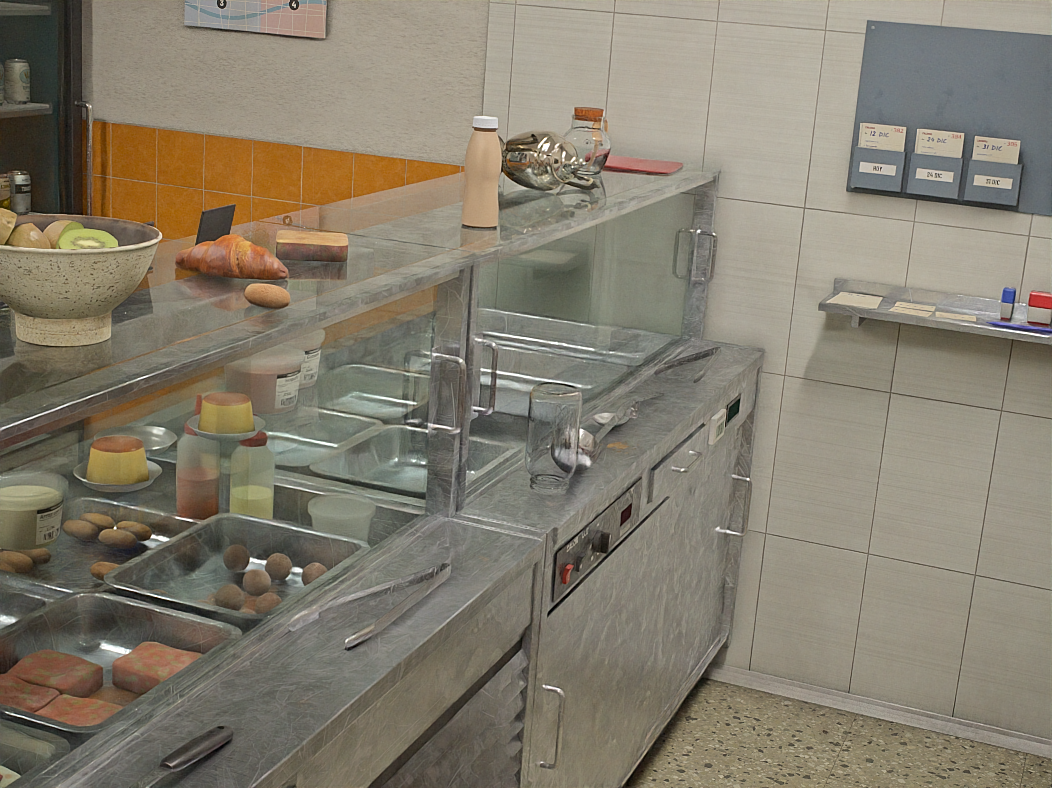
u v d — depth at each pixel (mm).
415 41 3852
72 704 1808
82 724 1760
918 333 3538
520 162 2941
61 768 1621
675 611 3368
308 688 1833
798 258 3605
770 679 3865
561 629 2564
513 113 3789
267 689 1823
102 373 1580
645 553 2985
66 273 1575
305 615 2003
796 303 3630
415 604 2091
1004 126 3362
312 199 4054
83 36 4218
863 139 3452
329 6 3920
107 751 1643
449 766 2194
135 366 1614
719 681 3890
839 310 3422
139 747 1672
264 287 1871
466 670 2169
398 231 2516
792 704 3795
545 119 3762
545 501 2526
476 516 2435
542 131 2949
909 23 3391
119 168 4261
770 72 3532
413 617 2049
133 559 2159
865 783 3444
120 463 1840
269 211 4112
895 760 3556
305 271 2165
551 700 2577
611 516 2701
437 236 2556
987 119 3373
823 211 3557
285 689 1826
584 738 2801
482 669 2229
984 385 3508
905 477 3625
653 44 3620
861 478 3665
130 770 1625
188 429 2442
